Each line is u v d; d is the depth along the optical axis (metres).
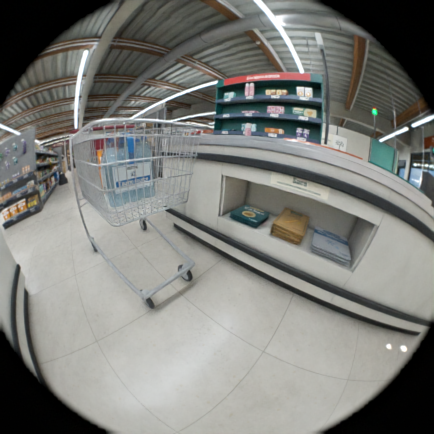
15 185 0.856
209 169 0.911
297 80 0.732
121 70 2.331
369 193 0.367
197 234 1.200
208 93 5.488
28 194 1.235
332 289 0.567
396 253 0.305
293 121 1.029
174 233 1.401
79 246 1.003
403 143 1.616
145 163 0.627
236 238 0.945
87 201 0.684
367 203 0.400
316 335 0.514
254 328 0.618
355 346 0.339
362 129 4.166
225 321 0.660
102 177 0.560
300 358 0.413
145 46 1.420
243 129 1.250
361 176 0.391
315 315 0.639
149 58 2.144
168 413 0.164
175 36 1.402
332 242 0.663
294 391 0.246
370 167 0.342
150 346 0.475
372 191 0.370
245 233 0.887
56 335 0.270
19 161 0.800
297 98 0.813
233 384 0.339
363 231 0.515
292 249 0.713
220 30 0.981
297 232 0.699
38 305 0.336
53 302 0.440
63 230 1.158
